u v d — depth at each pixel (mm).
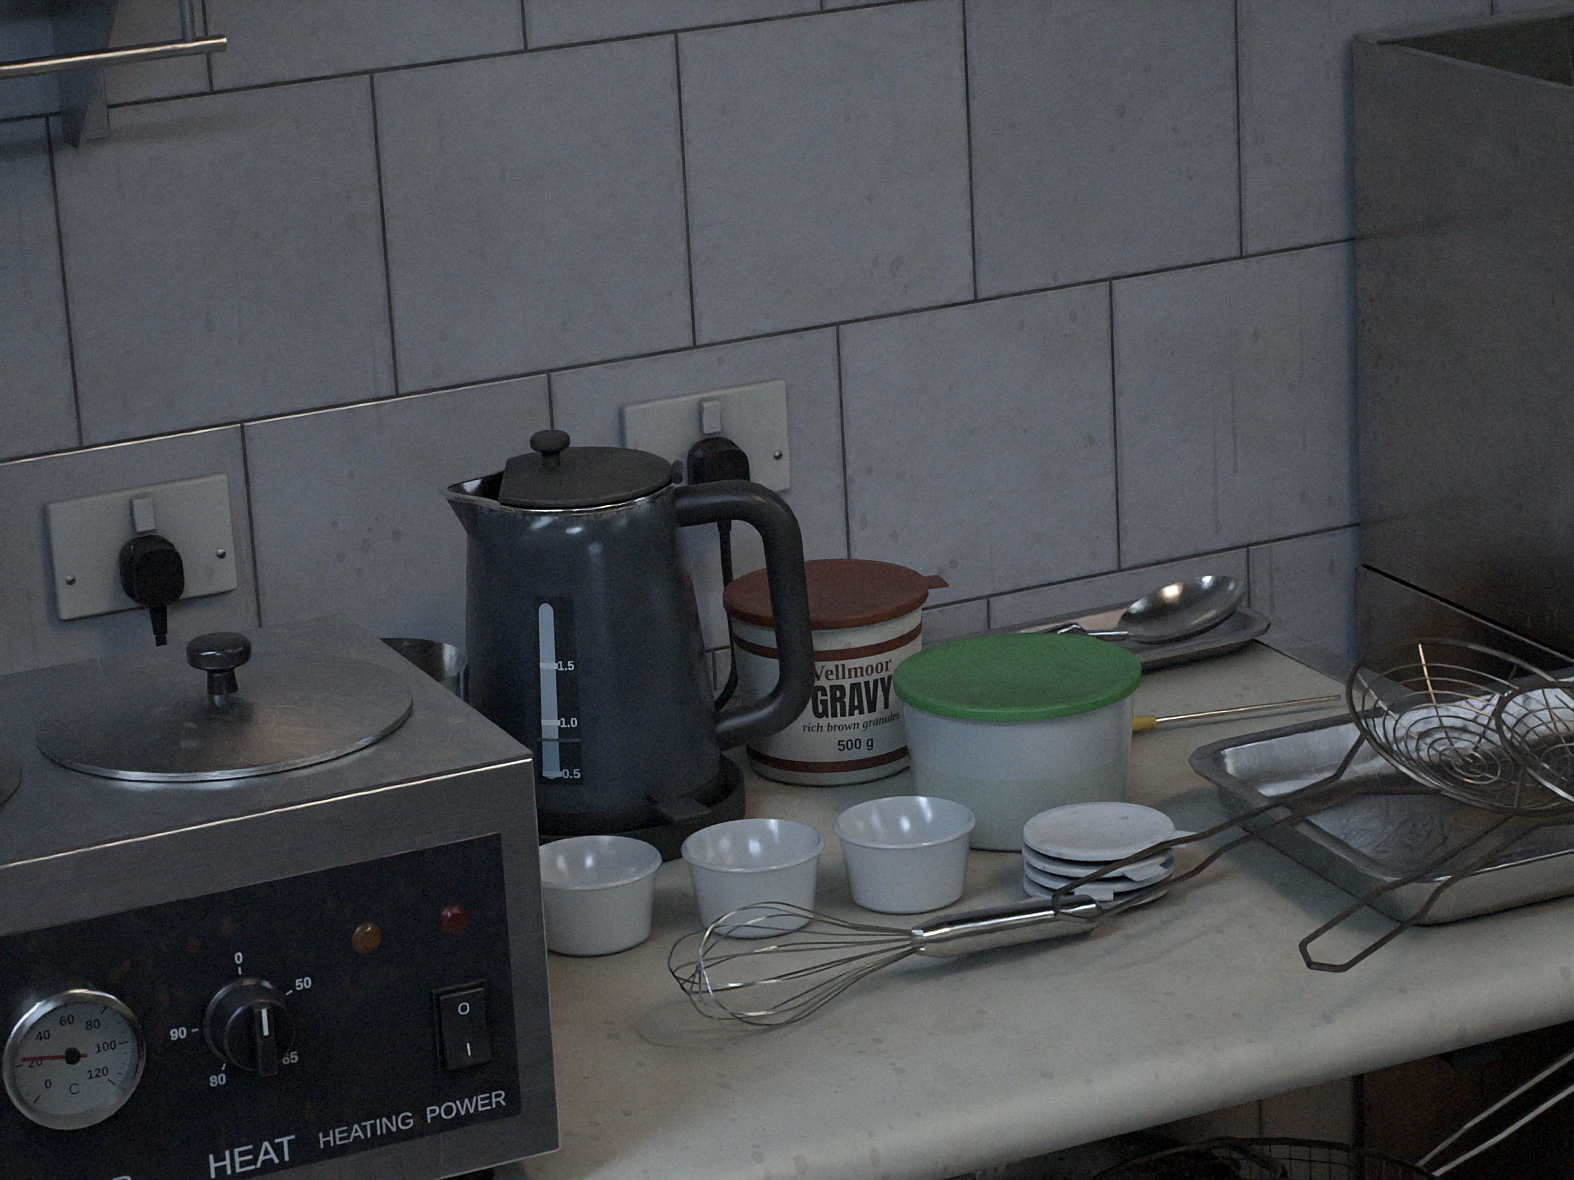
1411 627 2951
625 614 2515
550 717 2522
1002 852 2526
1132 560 2944
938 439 2856
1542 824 2402
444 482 2711
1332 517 3005
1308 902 2423
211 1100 2017
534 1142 2098
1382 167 2893
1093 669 2553
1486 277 2801
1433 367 2877
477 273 2686
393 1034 2049
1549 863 2381
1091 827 2450
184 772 2032
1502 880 2372
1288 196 2926
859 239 2795
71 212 2565
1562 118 2693
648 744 2533
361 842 2019
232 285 2620
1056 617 2897
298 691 2115
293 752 2049
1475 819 2527
